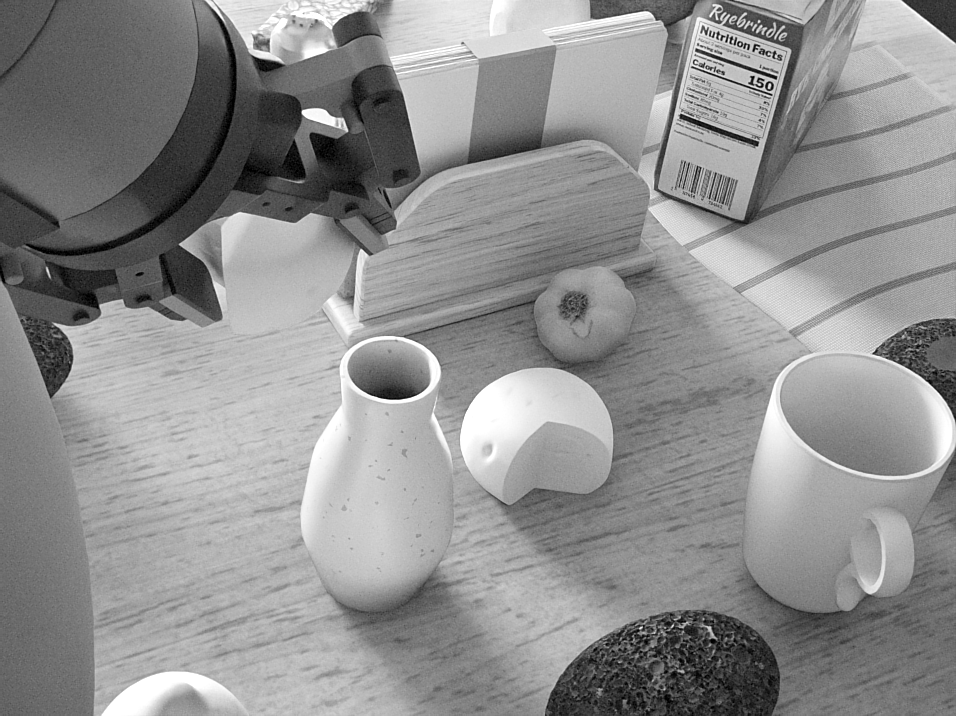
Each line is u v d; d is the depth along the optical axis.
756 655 0.563
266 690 0.564
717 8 0.749
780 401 0.572
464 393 0.696
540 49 0.677
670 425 0.696
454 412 0.686
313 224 0.468
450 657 0.585
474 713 0.567
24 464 0.166
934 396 0.585
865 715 0.587
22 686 0.156
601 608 0.611
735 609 0.619
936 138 0.907
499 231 0.713
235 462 0.648
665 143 0.808
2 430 0.165
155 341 0.698
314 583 0.604
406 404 0.525
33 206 0.322
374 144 0.406
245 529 0.621
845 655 0.608
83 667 0.169
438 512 0.564
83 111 0.301
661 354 0.732
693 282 0.777
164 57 0.318
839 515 0.562
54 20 0.284
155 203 0.342
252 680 0.567
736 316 0.760
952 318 0.733
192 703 0.462
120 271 0.413
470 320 0.735
